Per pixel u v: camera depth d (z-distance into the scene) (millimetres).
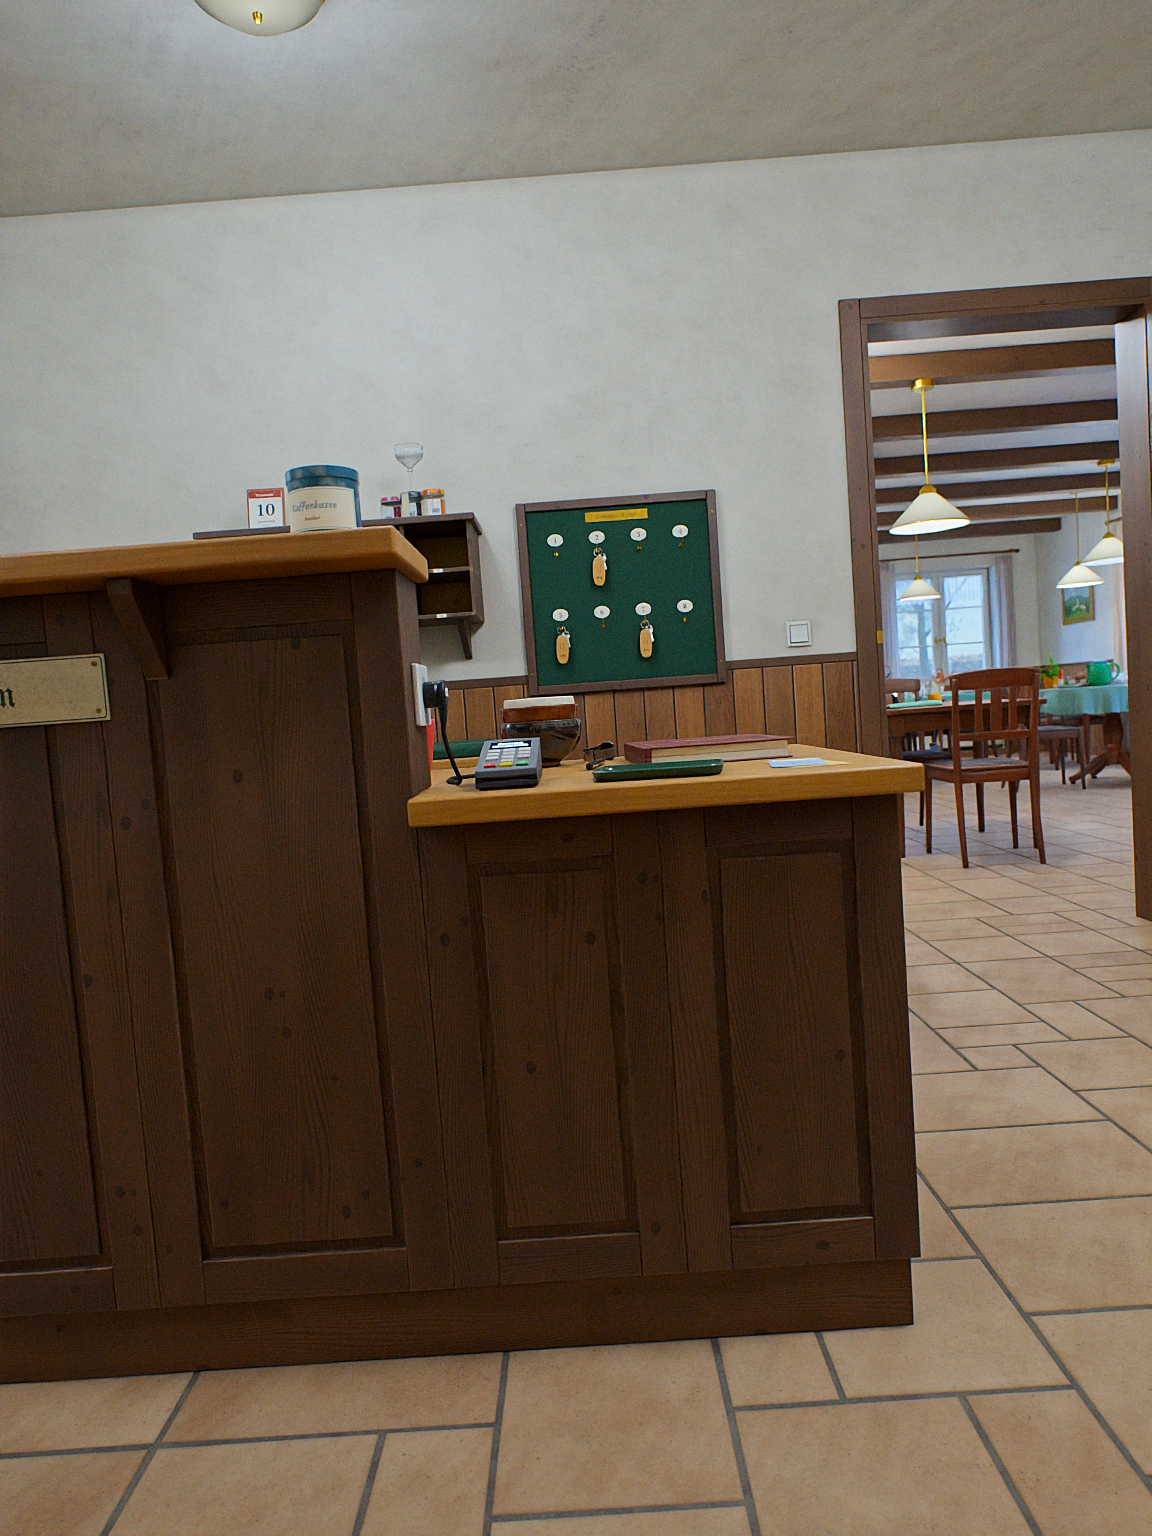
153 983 1272
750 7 2406
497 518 3164
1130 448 3226
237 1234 1296
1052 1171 1689
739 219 3100
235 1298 1299
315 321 3127
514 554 3171
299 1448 1165
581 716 3198
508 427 3145
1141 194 3088
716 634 3158
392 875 1261
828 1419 1151
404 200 3102
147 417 3150
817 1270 1304
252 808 1260
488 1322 1312
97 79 2497
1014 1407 1148
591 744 3203
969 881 4191
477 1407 1213
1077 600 10258
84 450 3158
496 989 1273
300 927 1269
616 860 1258
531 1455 1128
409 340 3130
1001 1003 2583
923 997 2680
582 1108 1283
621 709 3196
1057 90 2838
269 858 1264
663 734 3200
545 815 1195
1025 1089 2033
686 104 2778
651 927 1264
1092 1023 2387
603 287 3116
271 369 3138
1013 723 4461
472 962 1268
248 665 1248
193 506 3167
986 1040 2325
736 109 2819
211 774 1257
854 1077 1283
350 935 1270
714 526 3136
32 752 1257
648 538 3150
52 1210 1296
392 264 3115
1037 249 3101
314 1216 1294
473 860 1260
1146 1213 1538
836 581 3171
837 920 1265
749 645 3186
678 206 3098
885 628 11092
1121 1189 1615
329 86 2589
